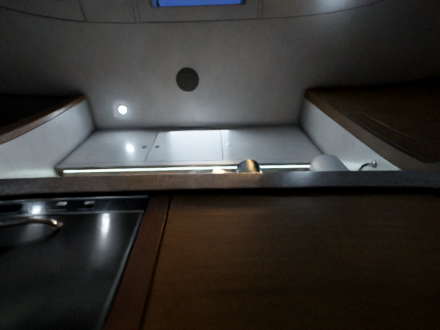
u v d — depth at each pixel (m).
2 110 1.441
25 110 1.455
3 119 1.311
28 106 1.526
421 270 0.499
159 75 1.689
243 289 0.453
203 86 1.726
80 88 1.742
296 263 0.498
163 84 1.721
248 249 0.531
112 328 0.409
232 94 1.756
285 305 0.428
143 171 1.441
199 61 1.638
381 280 0.473
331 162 0.976
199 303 0.433
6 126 1.193
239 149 1.543
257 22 1.515
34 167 1.270
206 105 1.801
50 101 1.630
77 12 1.502
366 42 1.585
